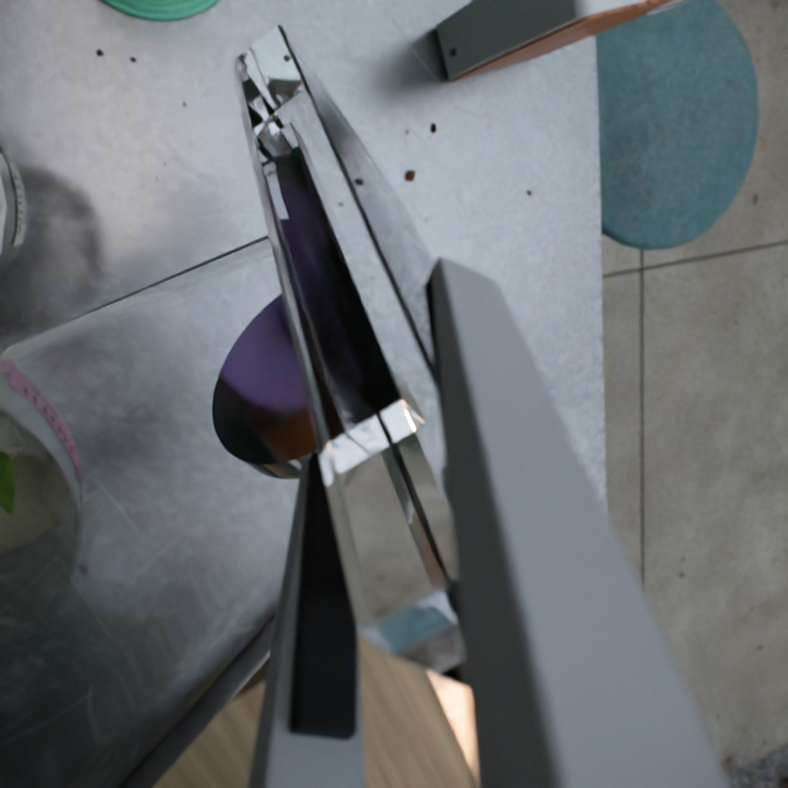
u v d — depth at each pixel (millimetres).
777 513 1955
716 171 795
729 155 797
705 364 1688
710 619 1955
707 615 1944
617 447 1641
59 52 285
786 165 1631
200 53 307
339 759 58
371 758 433
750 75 780
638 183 756
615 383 1588
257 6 311
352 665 63
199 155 318
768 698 2190
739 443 1812
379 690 421
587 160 402
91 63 291
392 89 346
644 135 743
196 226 325
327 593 66
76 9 284
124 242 314
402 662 423
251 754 396
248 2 309
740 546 1925
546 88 379
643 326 1578
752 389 1779
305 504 75
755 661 2104
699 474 1780
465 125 366
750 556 1955
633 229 768
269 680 63
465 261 386
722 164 796
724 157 795
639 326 1573
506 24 286
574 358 435
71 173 299
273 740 56
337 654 63
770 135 1587
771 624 2087
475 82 362
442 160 366
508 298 404
